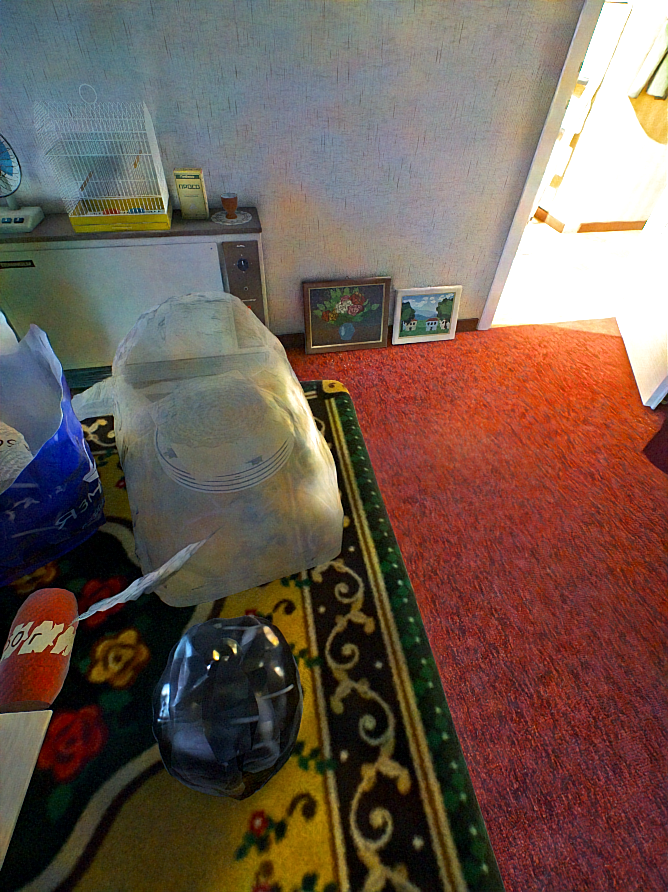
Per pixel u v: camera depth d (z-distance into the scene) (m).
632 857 0.876
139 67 1.278
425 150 1.608
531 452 1.668
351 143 1.539
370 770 0.361
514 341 2.221
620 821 0.915
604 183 3.116
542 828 0.902
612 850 0.883
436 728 0.375
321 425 0.649
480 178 1.725
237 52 1.300
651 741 1.018
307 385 0.707
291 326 2.038
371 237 1.806
